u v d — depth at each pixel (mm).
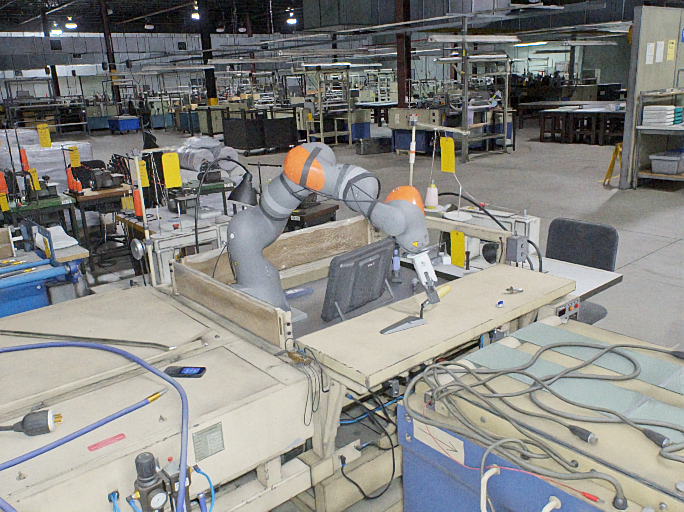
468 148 13010
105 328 2051
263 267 2324
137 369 1821
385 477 2373
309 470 1849
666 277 5042
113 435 1484
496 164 11516
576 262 3329
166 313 2159
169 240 3022
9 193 5882
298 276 3080
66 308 2258
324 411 1846
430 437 1579
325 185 1978
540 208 7737
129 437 1472
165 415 1562
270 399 1655
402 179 10379
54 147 7030
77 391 1710
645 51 8204
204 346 1959
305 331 2313
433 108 12380
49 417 1488
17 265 2859
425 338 1811
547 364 1700
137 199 4557
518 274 2334
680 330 4038
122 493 1420
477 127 12521
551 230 3438
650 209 7399
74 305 2285
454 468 1534
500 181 9744
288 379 1719
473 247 2985
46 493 1303
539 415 1440
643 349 1766
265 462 1727
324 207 4760
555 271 2790
